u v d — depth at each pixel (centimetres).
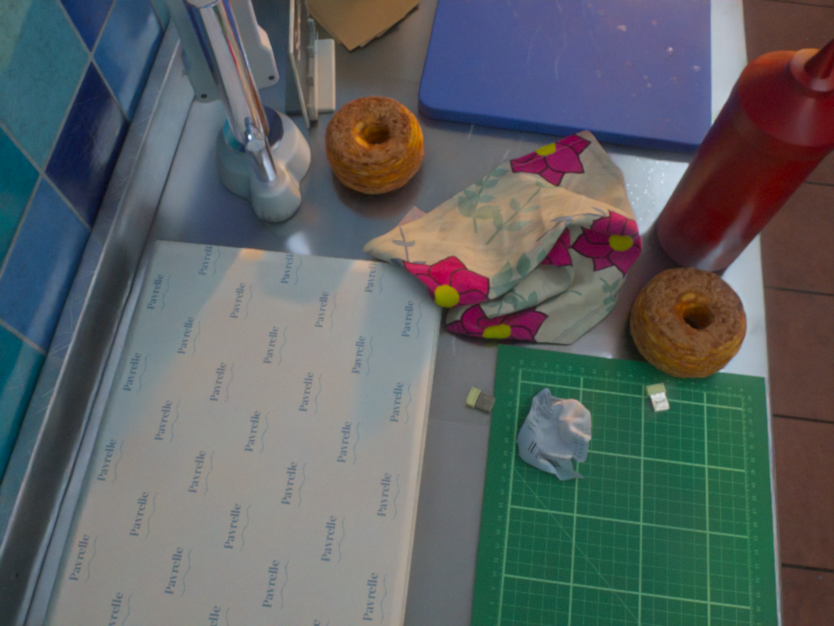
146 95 61.9
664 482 54.0
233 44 45.5
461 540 52.6
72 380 53.2
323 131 67.6
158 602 48.4
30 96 47.1
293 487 51.4
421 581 51.5
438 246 59.8
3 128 44.8
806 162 46.4
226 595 48.5
